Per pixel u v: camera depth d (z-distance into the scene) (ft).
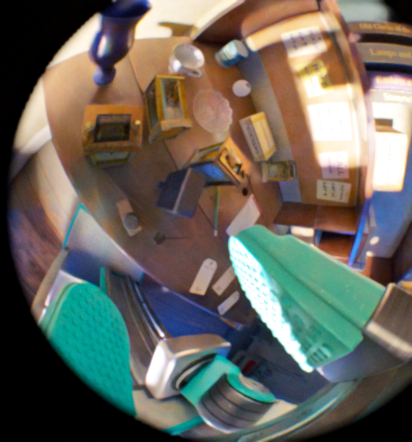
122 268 1.896
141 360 0.502
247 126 1.412
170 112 0.664
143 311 1.231
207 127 1.113
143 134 0.701
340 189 1.712
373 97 0.544
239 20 0.582
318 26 0.538
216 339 0.686
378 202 1.485
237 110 1.381
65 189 1.156
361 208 1.170
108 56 0.183
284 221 2.079
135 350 0.576
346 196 1.716
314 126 1.401
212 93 1.089
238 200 1.519
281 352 6.133
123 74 0.438
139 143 0.406
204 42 0.829
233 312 1.559
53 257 0.800
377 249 1.900
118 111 0.322
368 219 1.339
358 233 1.266
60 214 1.067
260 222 1.898
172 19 0.595
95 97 0.353
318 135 1.446
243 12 0.467
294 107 1.370
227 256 1.433
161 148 0.826
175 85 0.625
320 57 0.813
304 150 1.673
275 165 1.760
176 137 0.904
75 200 1.370
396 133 0.624
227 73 1.176
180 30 0.906
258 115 1.423
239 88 1.205
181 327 3.285
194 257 1.109
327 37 0.599
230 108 1.295
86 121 0.225
